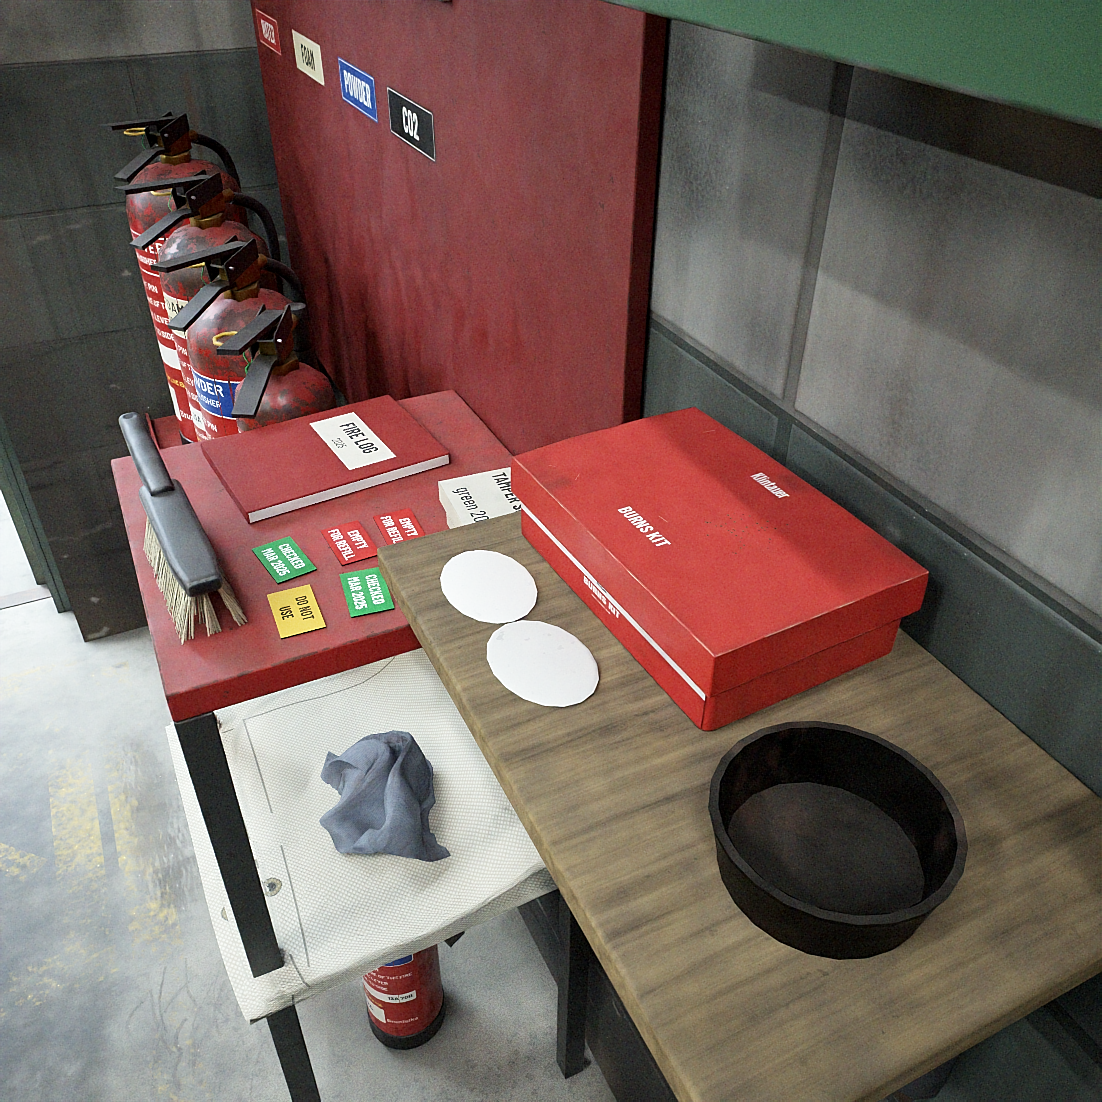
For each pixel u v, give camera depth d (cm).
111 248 172.4
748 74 56.5
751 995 38.2
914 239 48.3
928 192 46.6
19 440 183.1
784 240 57.3
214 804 80.4
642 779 47.0
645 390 77.1
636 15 61.5
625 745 48.7
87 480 192.9
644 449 60.6
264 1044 141.6
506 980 149.7
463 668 53.2
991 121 42.7
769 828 44.2
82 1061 139.5
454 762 112.9
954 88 26.2
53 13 151.0
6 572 232.0
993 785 46.8
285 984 94.2
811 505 55.6
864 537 53.1
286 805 112.9
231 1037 142.4
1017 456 46.0
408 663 125.6
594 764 47.7
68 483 191.5
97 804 176.5
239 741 120.3
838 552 52.0
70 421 185.4
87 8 152.4
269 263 127.7
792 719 50.2
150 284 159.2
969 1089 61.9
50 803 176.7
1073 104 23.2
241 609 80.1
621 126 66.4
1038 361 43.6
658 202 68.4
